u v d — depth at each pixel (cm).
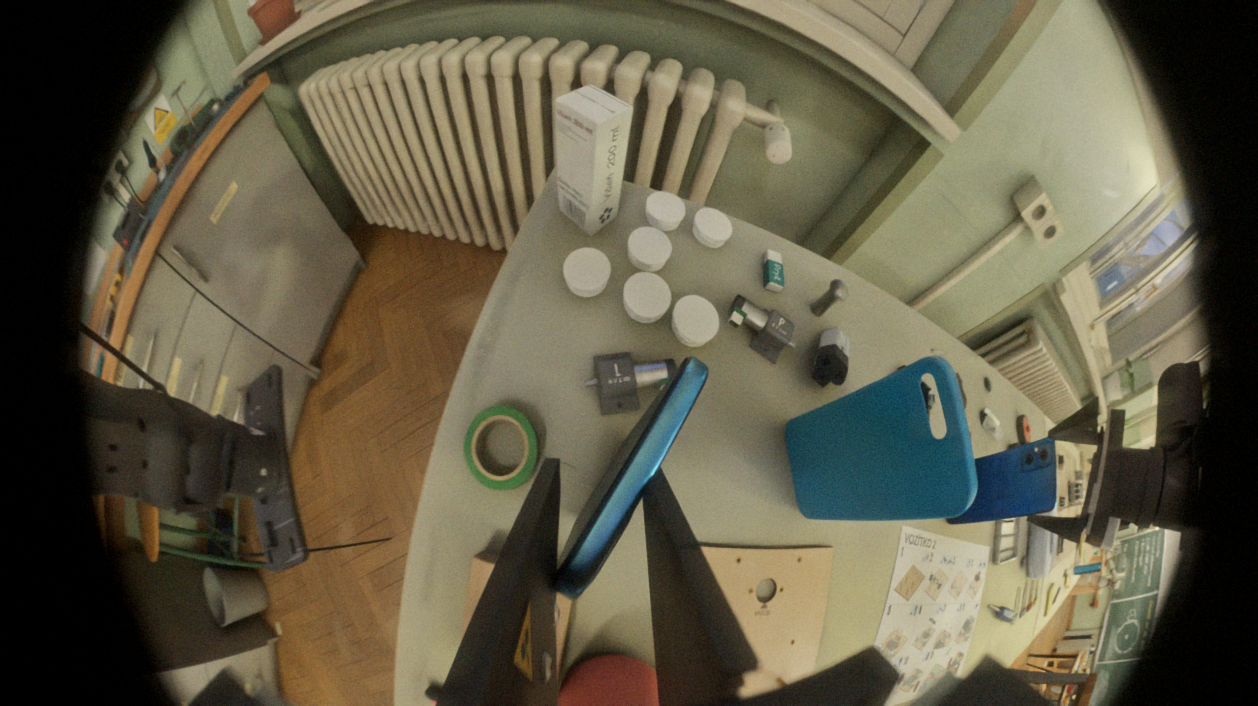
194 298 22.0
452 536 19.6
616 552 21.5
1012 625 21.6
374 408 82.9
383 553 69.2
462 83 44.5
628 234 30.6
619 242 30.1
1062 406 66.4
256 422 16.1
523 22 42.0
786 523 24.1
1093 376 37.8
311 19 17.4
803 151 57.0
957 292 55.4
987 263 44.1
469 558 19.3
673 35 42.7
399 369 88.7
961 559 25.1
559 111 20.1
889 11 26.8
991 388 35.7
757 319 27.8
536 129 53.0
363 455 77.3
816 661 19.9
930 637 21.1
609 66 42.1
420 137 58.8
